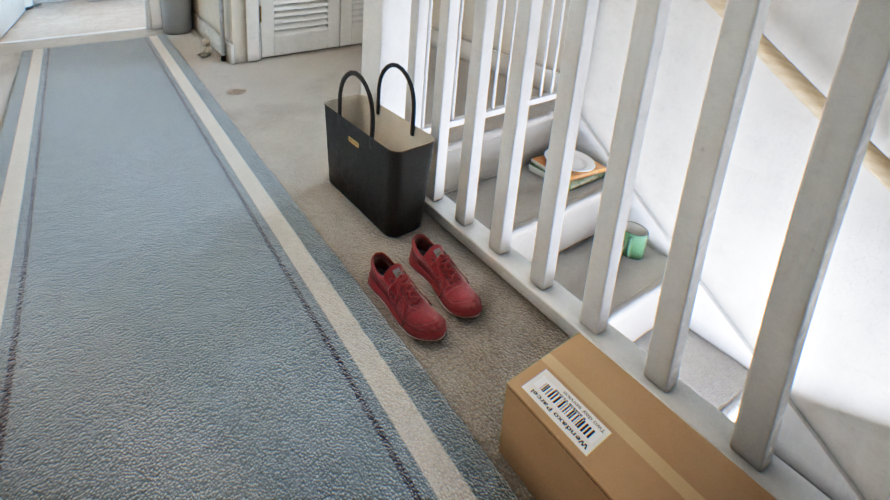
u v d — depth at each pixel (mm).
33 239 1060
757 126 1376
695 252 663
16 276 956
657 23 672
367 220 1147
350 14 2519
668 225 1621
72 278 953
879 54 495
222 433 680
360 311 879
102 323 853
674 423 600
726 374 1439
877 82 498
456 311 873
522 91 898
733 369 1456
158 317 865
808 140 1288
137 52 2393
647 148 1649
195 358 789
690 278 674
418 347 819
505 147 945
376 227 1122
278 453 658
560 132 829
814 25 1250
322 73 2147
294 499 610
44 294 913
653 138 1628
